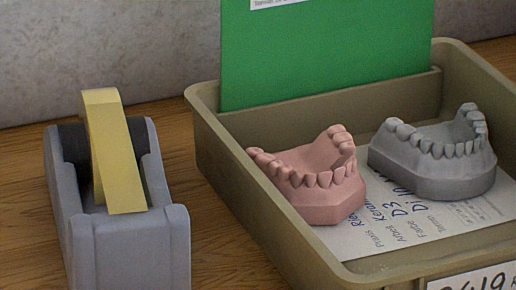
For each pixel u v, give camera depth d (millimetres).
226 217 846
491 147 877
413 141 851
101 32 922
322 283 741
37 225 837
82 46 921
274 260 798
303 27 872
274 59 874
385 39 899
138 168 823
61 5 903
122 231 738
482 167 855
